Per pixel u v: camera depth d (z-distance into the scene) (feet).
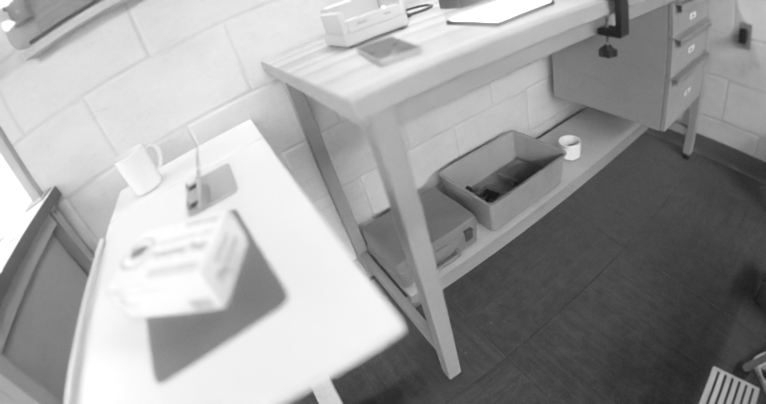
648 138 5.045
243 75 2.932
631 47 3.231
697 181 3.975
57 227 2.422
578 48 3.903
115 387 1.017
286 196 1.737
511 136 4.481
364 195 4.072
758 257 2.741
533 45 1.881
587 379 2.701
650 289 3.129
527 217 3.797
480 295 3.844
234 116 3.040
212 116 2.944
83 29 2.111
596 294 3.348
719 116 3.794
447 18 2.267
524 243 4.235
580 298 3.385
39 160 2.293
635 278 3.304
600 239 3.883
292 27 2.943
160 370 1.046
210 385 0.966
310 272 1.266
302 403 3.339
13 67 1.898
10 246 1.668
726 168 3.922
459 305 3.824
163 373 1.033
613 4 1.909
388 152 1.695
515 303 3.617
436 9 2.675
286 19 2.888
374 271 3.885
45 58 2.030
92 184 2.625
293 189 1.771
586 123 4.875
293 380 0.926
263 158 2.190
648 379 2.451
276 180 1.902
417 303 3.485
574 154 4.198
